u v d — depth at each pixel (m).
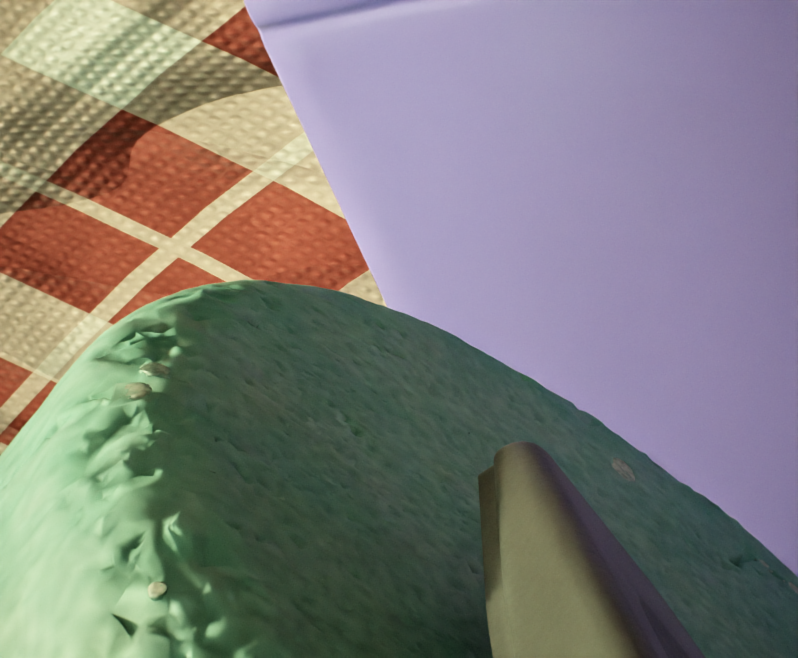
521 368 0.170
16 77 0.181
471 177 0.160
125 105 0.179
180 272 0.190
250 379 0.107
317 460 0.105
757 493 0.171
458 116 0.157
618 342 0.166
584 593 0.084
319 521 0.100
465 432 0.121
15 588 0.095
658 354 0.165
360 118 0.160
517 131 0.156
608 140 0.154
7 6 0.176
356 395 0.115
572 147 0.156
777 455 0.168
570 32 0.150
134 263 0.191
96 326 0.197
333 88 0.159
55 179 0.187
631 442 0.172
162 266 0.190
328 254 0.183
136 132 0.181
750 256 0.157
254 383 0.107
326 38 0.157
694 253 0.158
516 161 0.158
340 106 0.160
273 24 0.158
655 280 0.161
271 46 0.159
